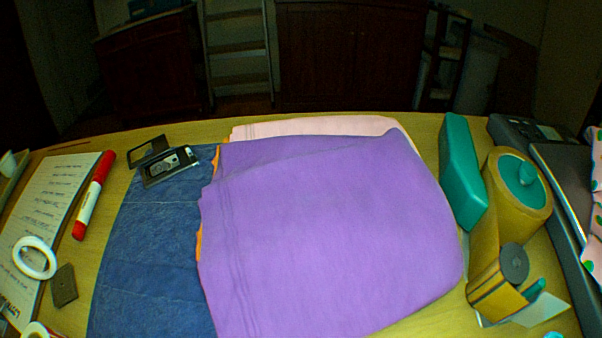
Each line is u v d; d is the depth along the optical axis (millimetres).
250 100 1858
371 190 201
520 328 114
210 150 289
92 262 183
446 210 173
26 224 196
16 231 184
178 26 1228
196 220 220
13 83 970
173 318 153
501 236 170
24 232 186
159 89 1528
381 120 272
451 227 165
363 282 157
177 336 143
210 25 1527
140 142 316
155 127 340
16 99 1051
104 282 167
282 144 243
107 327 136
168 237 206
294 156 220
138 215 223
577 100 1017
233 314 150
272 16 1520
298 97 1609
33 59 1163
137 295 163
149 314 153
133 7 1136
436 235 160
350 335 141
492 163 187
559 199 151
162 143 293
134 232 208
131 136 329
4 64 797
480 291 133
